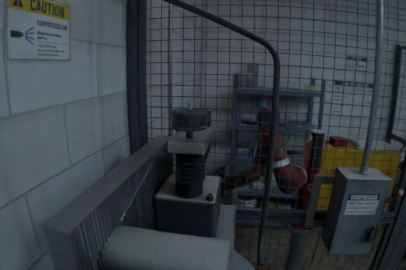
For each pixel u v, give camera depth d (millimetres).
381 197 876
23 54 514
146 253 512
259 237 1091
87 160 833
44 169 618
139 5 1028
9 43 466
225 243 545
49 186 637
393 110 2703
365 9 2556
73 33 701
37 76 573
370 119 886
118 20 976
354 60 2728
